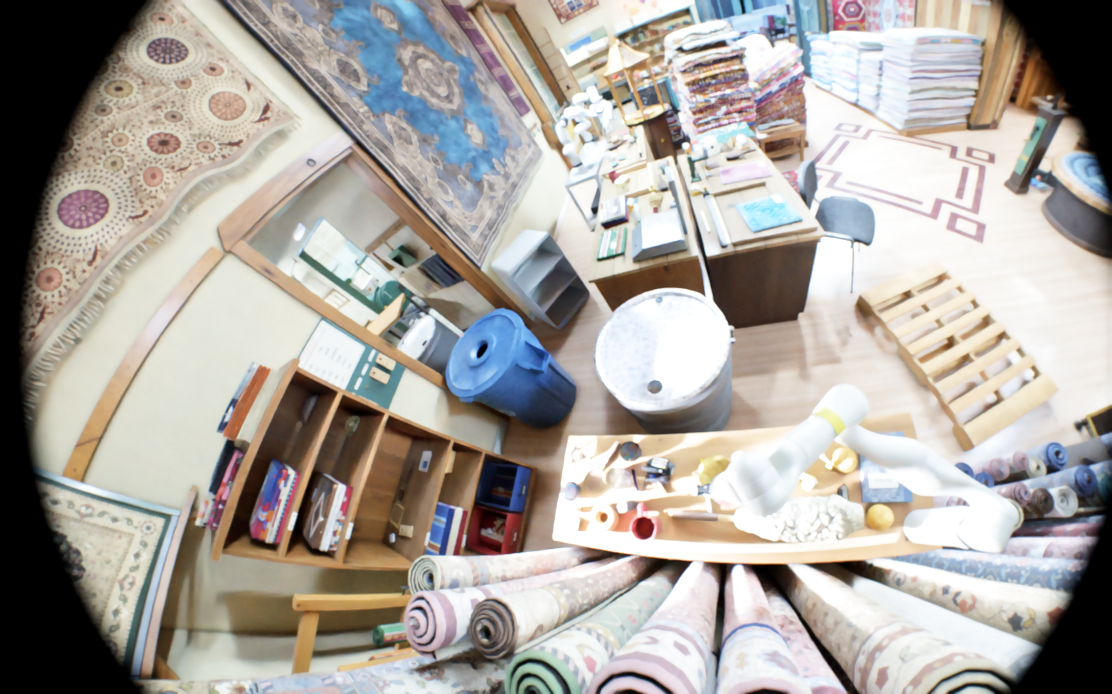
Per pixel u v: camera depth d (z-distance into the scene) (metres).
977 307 1.002
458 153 2.278
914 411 1.091
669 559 1.184
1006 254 0.974
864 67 1.950
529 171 3.412
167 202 0.560
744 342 1.888
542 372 1.813
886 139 2.030
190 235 0.687
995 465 0.543
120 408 0.431
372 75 1.427
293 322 1.140
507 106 3.081
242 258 0.902
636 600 0.523
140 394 0.506
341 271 4.424
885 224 1.673
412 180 1.822
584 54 6.115
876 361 1.340
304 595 0.618
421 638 0.305
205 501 0.510
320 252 4.060
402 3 1.537
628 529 0.855
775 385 1.632
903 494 0.493
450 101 2.190
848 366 1.430
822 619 0.334
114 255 0.401
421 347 2.369
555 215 4.004
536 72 4.113
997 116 1.095
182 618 0.403
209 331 0.778
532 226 3.397
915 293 1.275
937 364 1.038
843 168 2.165
